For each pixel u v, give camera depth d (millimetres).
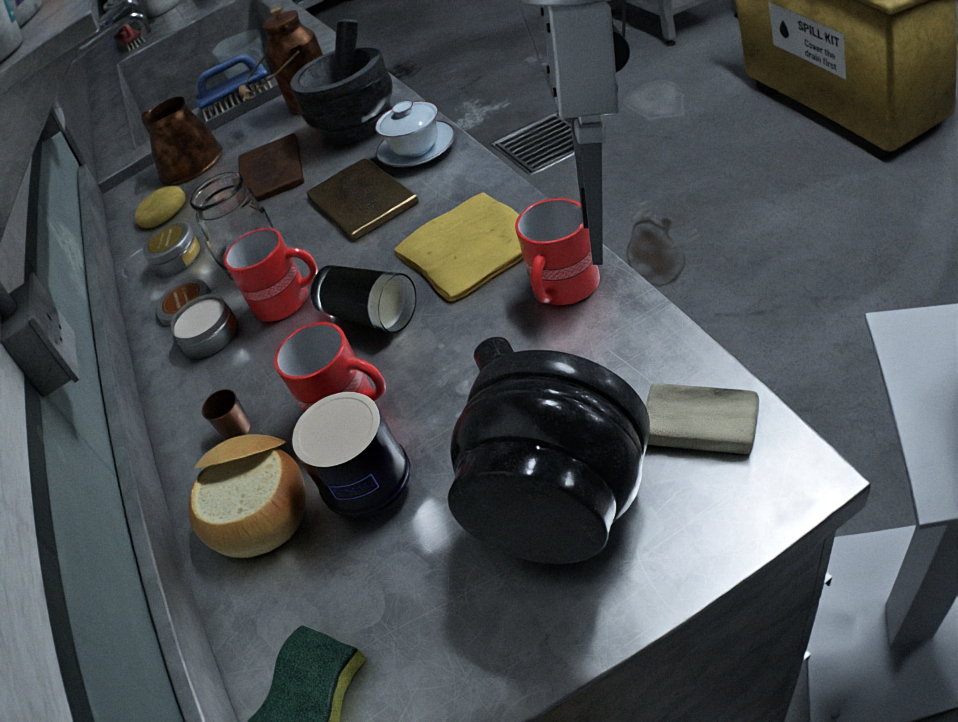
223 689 682
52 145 1278
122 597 640
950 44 2146
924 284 1971
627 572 687
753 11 2519
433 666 668
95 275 1106
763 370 1926
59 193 1185
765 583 678
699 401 767
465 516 671
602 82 466
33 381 686
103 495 740
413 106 1209
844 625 1420
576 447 618
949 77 2240
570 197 2587
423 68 3527
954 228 2080
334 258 1109
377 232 1126
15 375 653
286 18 1353
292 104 1450
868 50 2115
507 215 1058
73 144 1446
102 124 1767
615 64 480
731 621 721
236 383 982
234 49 2267
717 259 2230
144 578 703
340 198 1187
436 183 1176
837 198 2287
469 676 654
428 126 1189
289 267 1020
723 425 742
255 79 1565
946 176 2239
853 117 2367
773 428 749
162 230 1212
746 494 709
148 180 1454
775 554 660
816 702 1328
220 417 879
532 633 669
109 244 1312
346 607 729
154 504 820
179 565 785
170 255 1166
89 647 512
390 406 893
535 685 634
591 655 641
